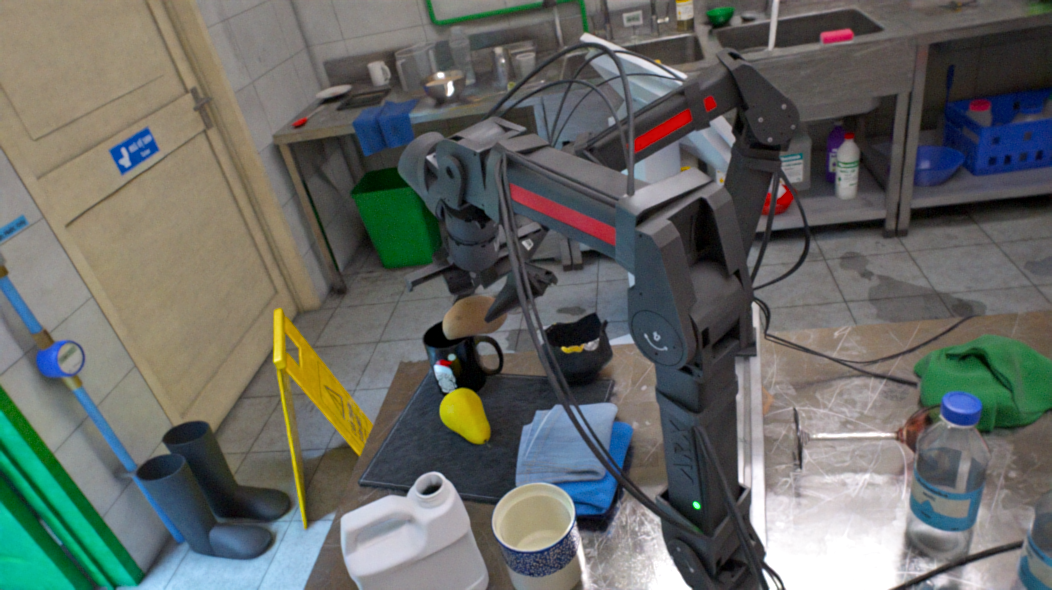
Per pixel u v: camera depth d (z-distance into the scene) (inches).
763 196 36.02
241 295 109.45
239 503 82.69
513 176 22.86
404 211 124.43
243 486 83.77
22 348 67.18
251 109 109.98
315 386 75.42
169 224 94.92
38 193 70.40
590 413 40.45
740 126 35.90
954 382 36.30
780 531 32.49
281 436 95.98
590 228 21.18
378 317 118.13
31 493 70.00
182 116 98.91
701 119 33.79
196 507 75.97
